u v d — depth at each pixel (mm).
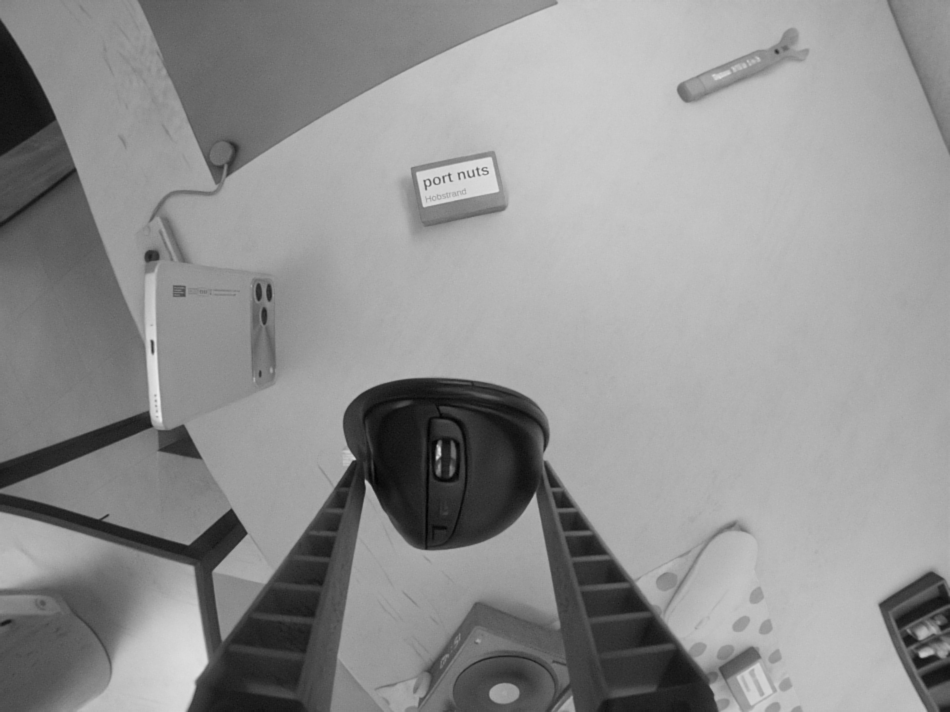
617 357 390
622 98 370
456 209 358
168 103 371
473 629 372
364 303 388
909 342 387
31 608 461
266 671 108
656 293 385
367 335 390
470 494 162
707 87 352
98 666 463
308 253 384
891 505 404
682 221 379
